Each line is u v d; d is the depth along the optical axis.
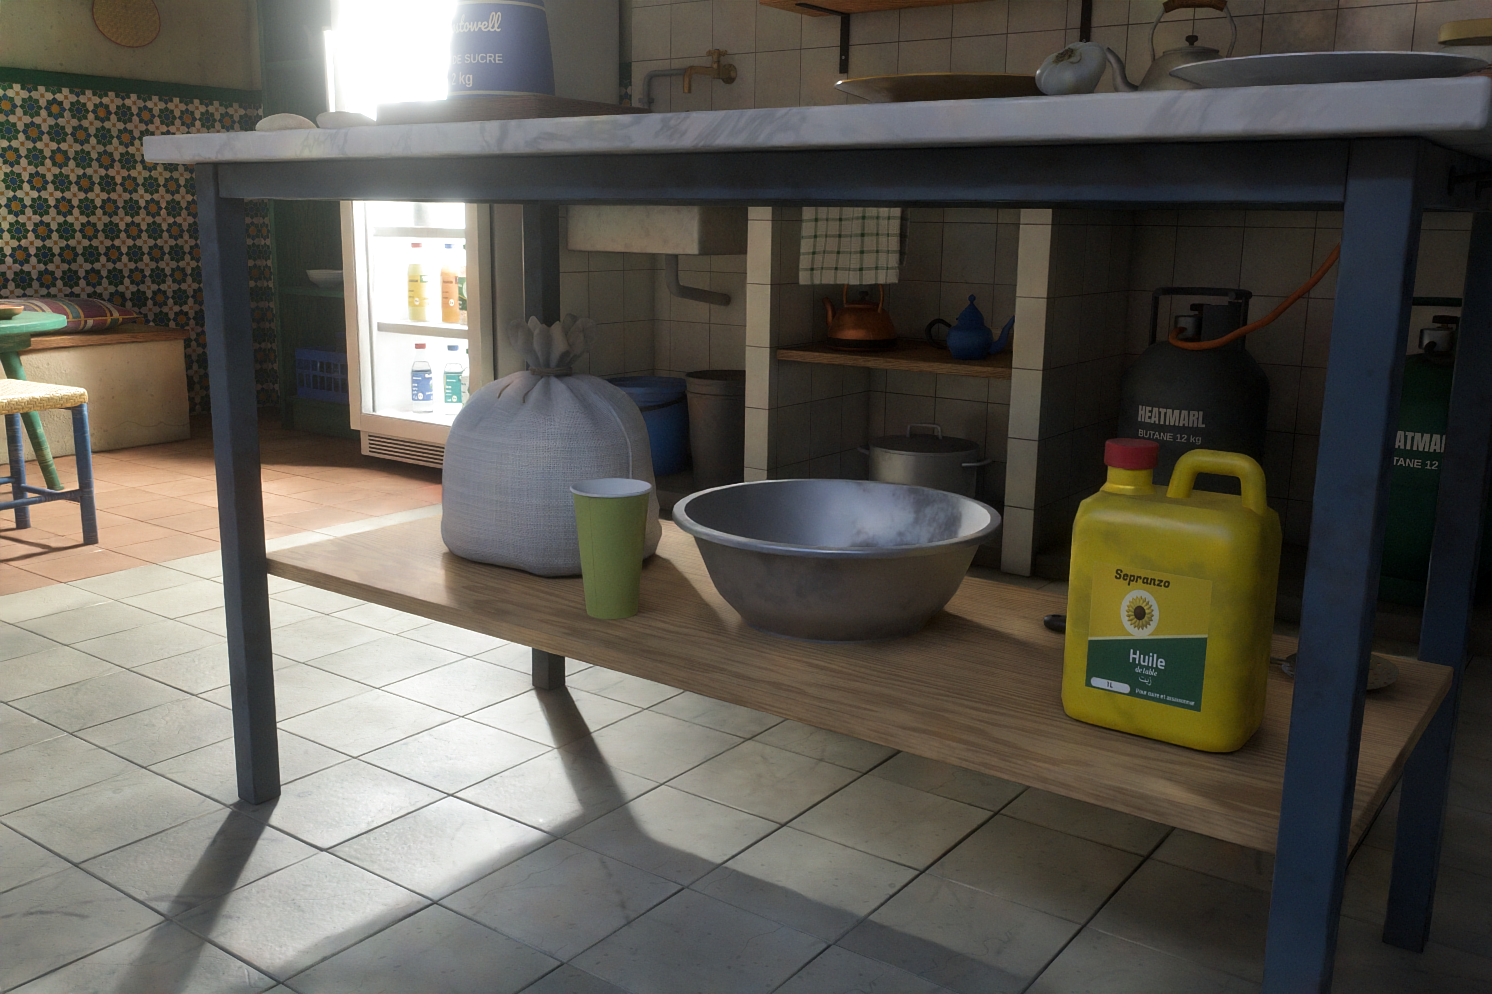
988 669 1.303
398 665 2.250
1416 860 1.386
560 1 3.667
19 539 3.068
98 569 2.823
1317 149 0.844
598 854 1.594
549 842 1.627
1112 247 2.992
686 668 1.293
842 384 3.464
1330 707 0.889
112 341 4.151
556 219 2.008
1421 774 1.369
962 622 1.454
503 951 1.382
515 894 1.498
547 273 2.008
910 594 1.337
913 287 3.454
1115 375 3.115
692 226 3.315
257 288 5.110
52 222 4.452
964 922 1.452
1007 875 1.558
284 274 4.559
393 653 2.311
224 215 1.564
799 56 3.547
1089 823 1.695
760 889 1.518
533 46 1.319
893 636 1.388
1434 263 2.730
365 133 1.315
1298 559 2.844
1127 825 1.691
